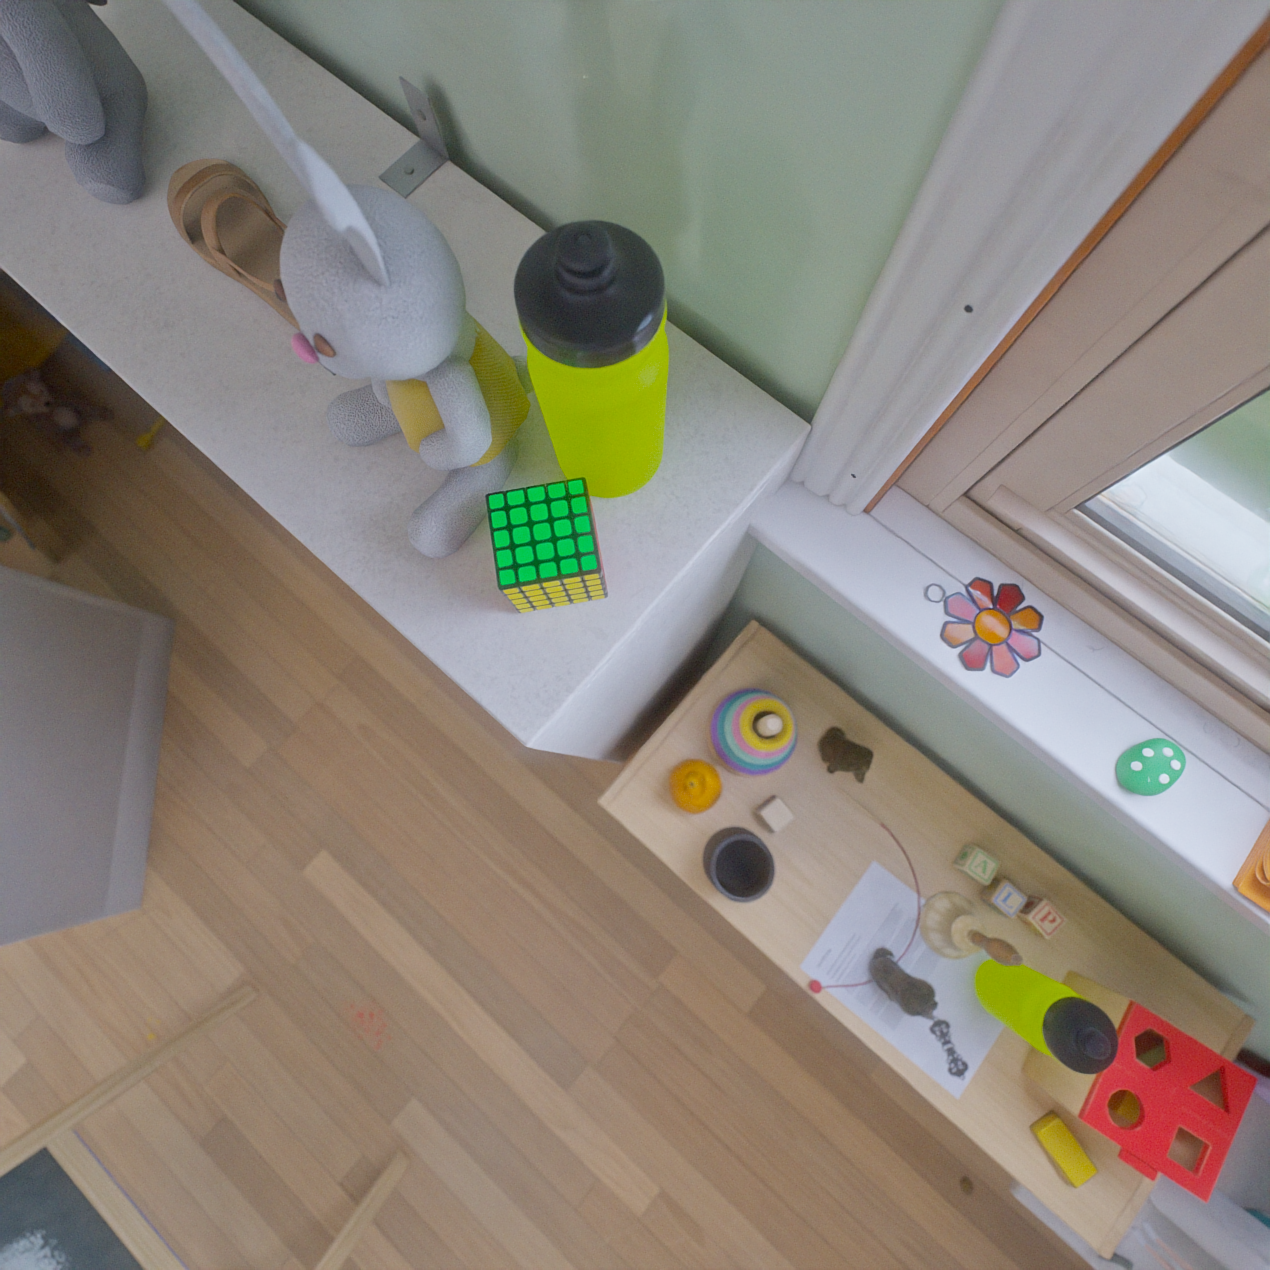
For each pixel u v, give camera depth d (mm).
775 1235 1498
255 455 475
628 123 392
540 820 1713
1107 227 261
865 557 538
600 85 384
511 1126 1559
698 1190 1521
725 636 1238
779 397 506
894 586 532
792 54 293
